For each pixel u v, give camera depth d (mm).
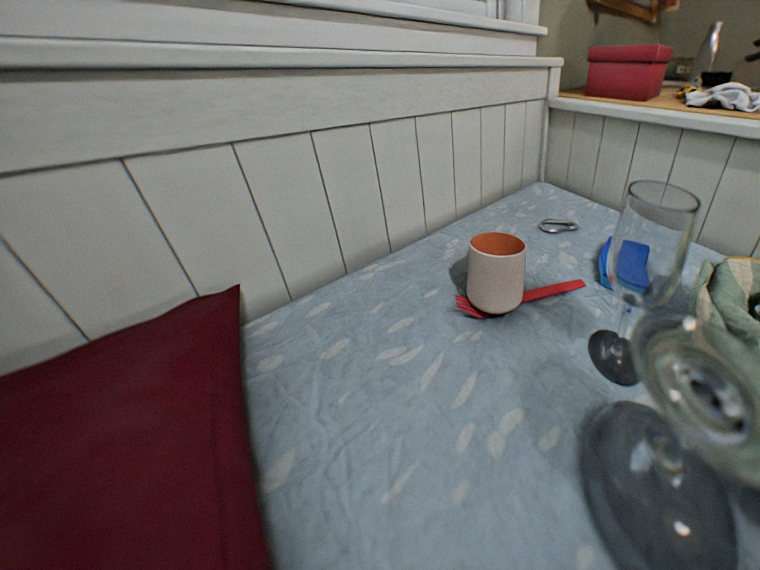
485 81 511
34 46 187
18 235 213
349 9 366
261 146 305
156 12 265
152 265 270
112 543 118
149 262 268
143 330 224
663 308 344
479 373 270
